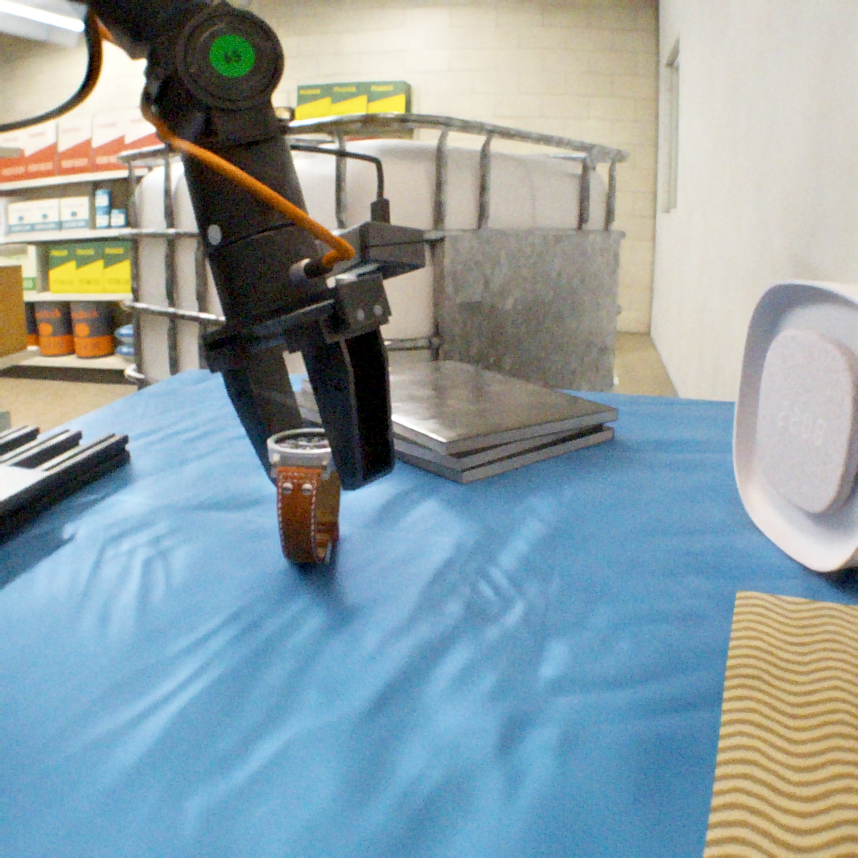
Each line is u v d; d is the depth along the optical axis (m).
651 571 0.391
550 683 0.295
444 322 1.547
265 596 0.361
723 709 0.271
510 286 1.695
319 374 0.364
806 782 0.225
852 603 0.347
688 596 0.363
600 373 2.083
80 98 0.373
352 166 1.502
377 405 0.376
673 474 0.540
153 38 0.345
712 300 3.309
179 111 0.362
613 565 0.399
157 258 2.038
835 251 1.566
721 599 0.359
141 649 0.307
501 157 1.731
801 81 1.785
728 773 0.234
